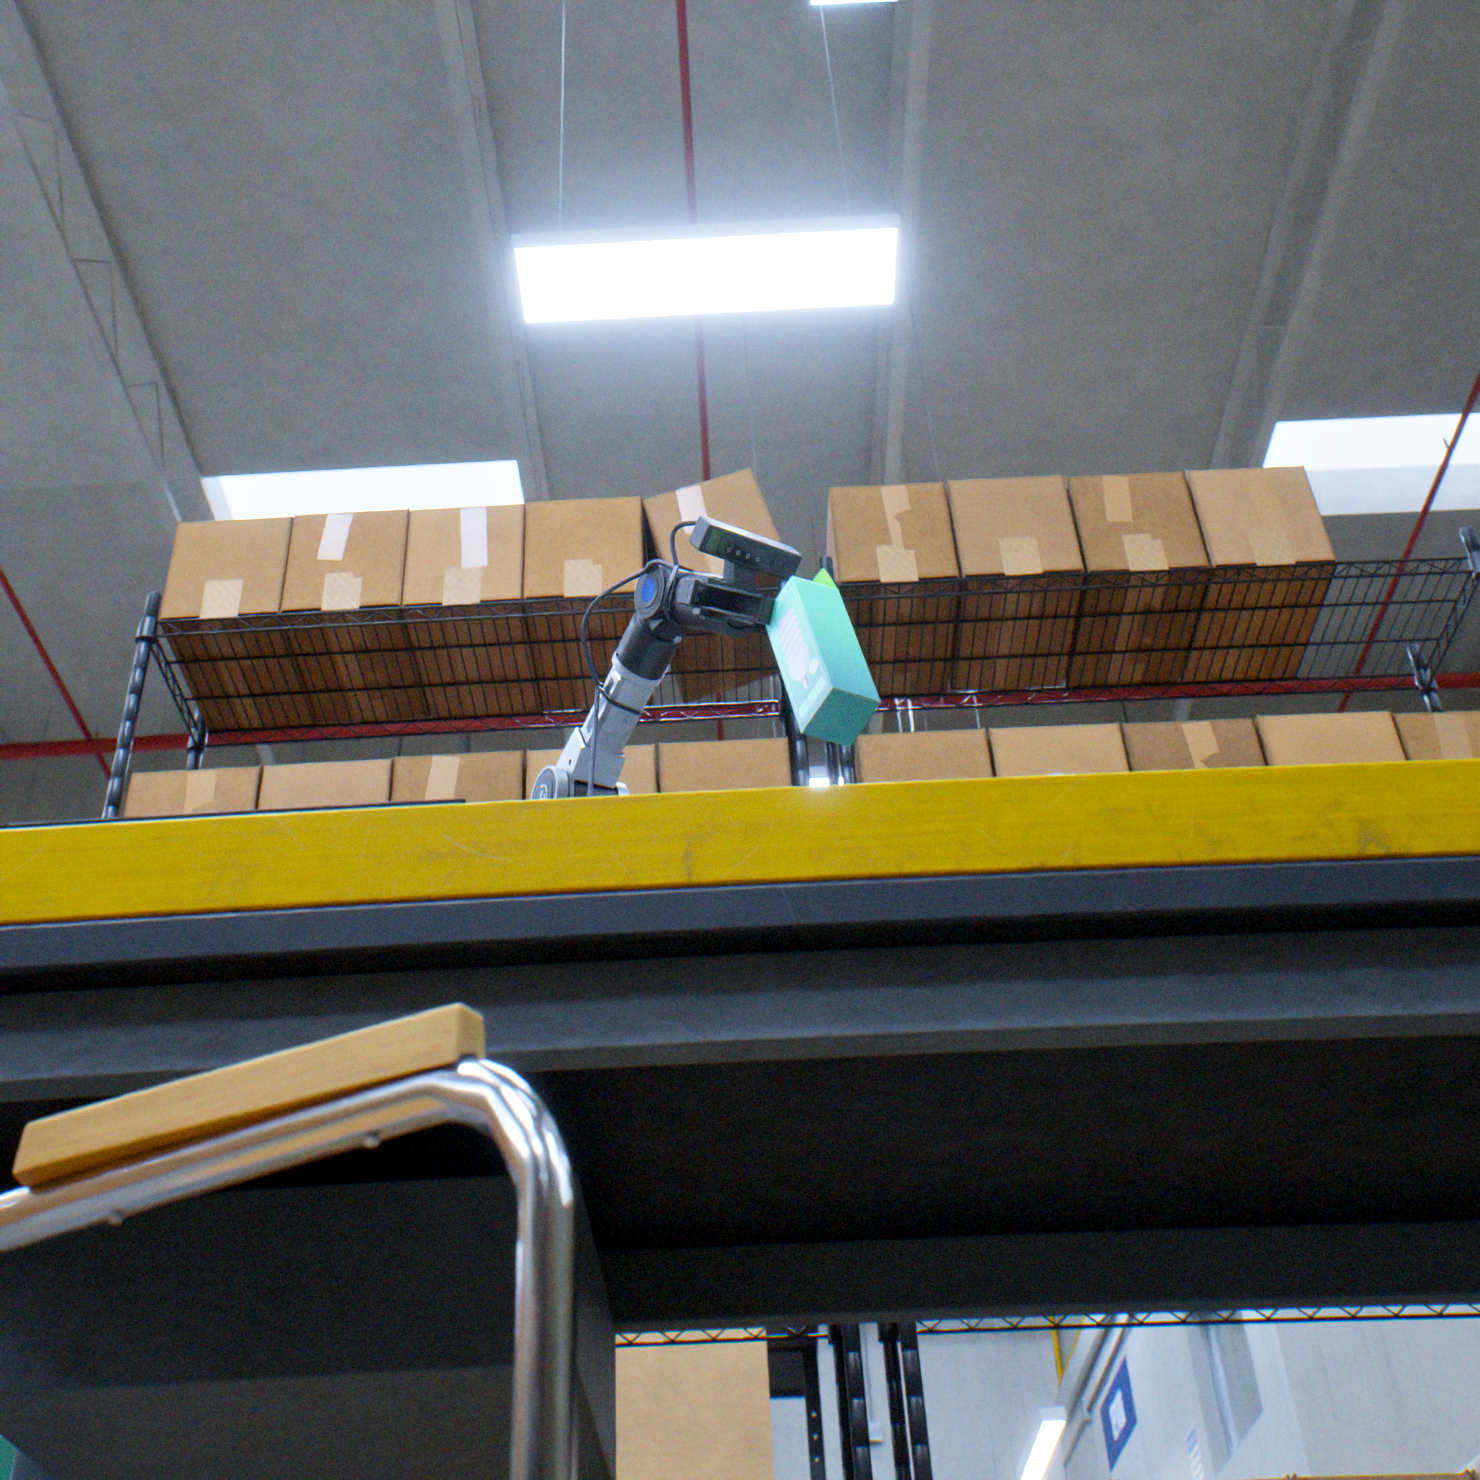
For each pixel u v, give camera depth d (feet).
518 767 10.374
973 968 4.006
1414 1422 22.010
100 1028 4.018
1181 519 11.326
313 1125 2.711
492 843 4.149
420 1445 4.706
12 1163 4.842
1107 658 11.798
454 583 11.258
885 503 11.499
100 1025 4.022
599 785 6.555
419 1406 4.433
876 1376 40.118
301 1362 4.231
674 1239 5.480
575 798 4.214
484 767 10.385
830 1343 9.574
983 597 11.254
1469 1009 3.904
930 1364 40.222
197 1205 4.467
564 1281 2.407
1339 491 45.724
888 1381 9.416
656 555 11.574
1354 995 3.933
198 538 11.594
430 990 4.033
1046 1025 3.918
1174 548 11.184
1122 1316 31.992
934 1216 5.388
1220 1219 5.459
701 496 11.597
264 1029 3.995
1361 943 4.007
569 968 4.049
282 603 11.221
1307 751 10.212
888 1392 9.388
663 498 11.604
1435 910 3.973
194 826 4.217
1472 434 45.320
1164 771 4.191
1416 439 45.417
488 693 11.911
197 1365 4.239
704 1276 5.476
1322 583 11.224
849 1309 5.400
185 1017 4.023
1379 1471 21.703
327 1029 3.988
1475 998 3.919
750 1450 15.860
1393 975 3.958
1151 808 4.130
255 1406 4.380
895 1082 4.630
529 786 10.305
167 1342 4.274
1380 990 3.938
